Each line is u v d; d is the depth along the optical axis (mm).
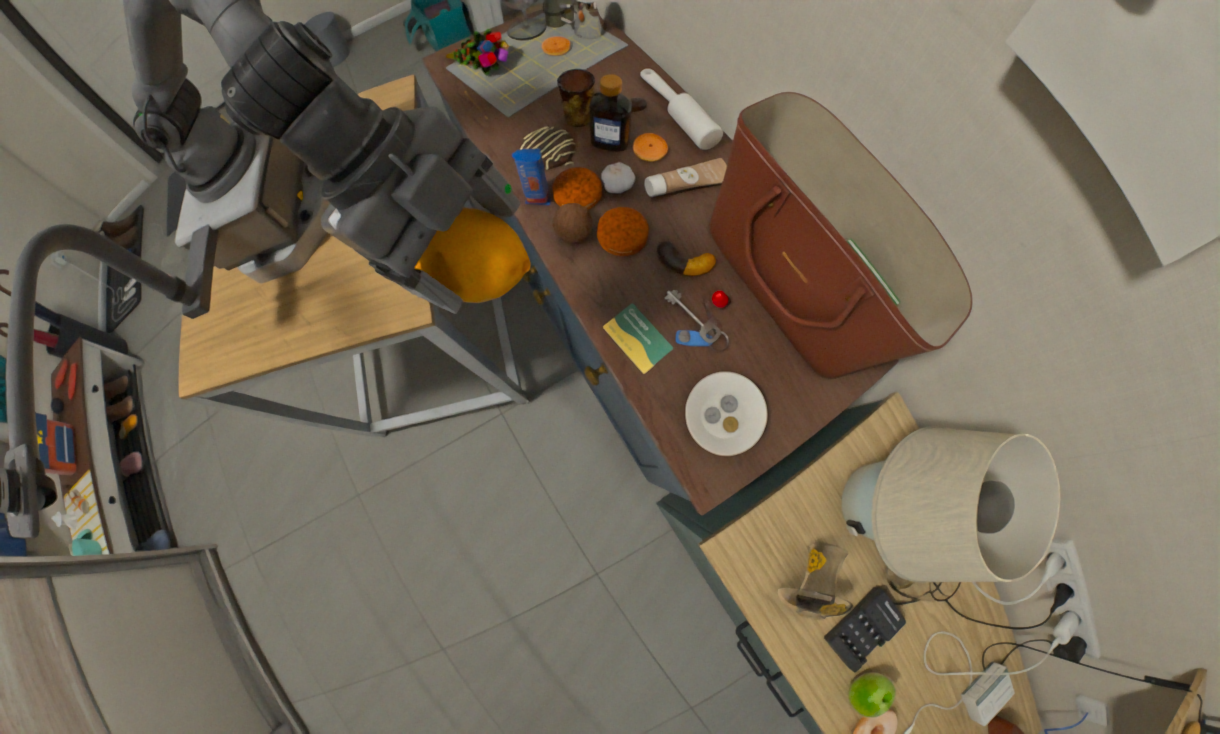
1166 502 205
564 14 773
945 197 410
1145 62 109
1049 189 278
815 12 420
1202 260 139
